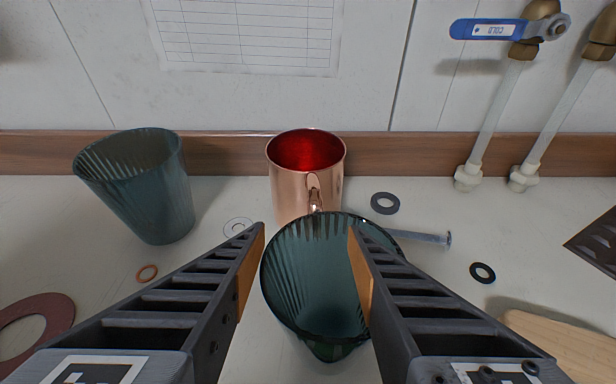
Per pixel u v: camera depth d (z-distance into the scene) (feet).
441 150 1.212
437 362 0.214
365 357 0.735
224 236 1.036
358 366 0.719
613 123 1.182
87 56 0.991
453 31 0.747
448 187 1.260
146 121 1.161
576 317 0.820
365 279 0.376
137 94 1.084
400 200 1.192
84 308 0.826
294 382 0.691
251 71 1.026
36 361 0.200
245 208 1.147
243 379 0.695
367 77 1.047
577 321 0.811
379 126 1.183
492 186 1.268
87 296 0.855
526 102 1.117
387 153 1.220
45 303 0.831
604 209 1.163
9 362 0.708
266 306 0.836
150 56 0.993
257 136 1.160
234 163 1.250
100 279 0.898
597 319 0.816
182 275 0.328
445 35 0.955
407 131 1.183
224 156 1.225
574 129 1.199
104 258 0.959
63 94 1.082
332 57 0.996
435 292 0.330
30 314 0.807
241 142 1.178
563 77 1.052
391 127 1.188
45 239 1.018
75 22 0.922
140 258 0.960
